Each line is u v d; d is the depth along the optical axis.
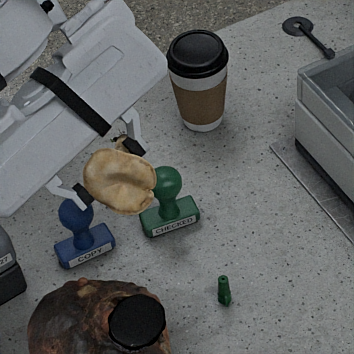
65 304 0.773
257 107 1.041
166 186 0.878
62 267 0.913
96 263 0.913
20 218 0.960
